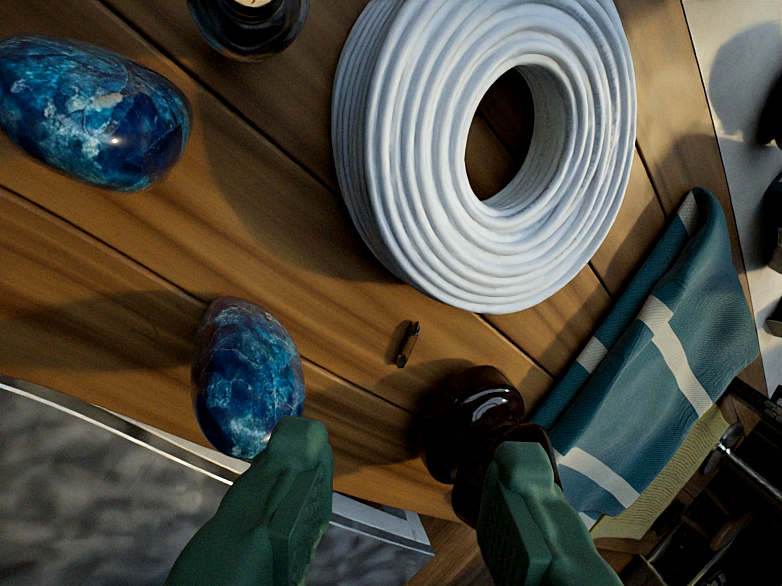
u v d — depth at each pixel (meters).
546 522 0.088
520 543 0.082
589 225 0.223
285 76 0.183
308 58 0.184
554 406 0.355
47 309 0.177
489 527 0.106
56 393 0.261
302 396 0.180
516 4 0.157
